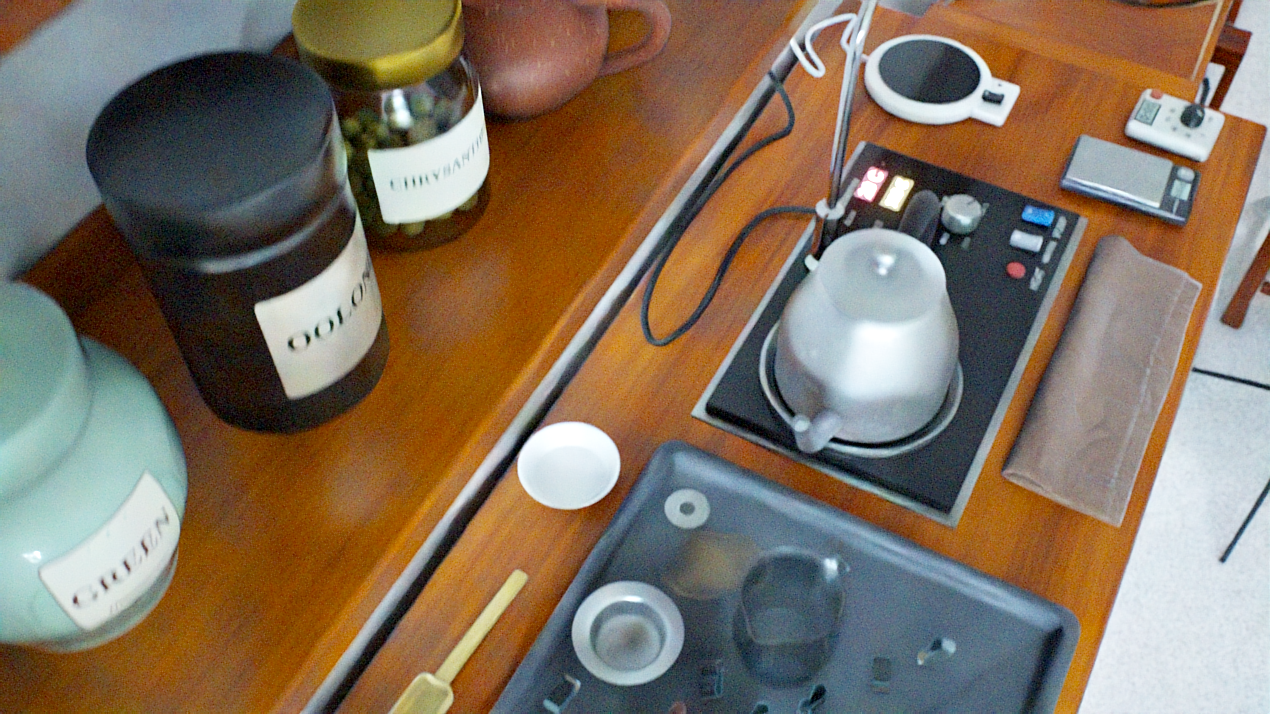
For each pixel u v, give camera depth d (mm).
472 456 488
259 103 422
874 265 957
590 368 1089
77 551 373
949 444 1019
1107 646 1735
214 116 418
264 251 412
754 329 1096
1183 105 1266
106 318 527
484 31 555
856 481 1011
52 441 359
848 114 998
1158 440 1036
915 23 1384
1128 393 1057
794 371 1001
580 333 1125
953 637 911
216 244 400
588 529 989
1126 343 1091
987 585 922
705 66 626
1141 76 1459
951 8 1542
